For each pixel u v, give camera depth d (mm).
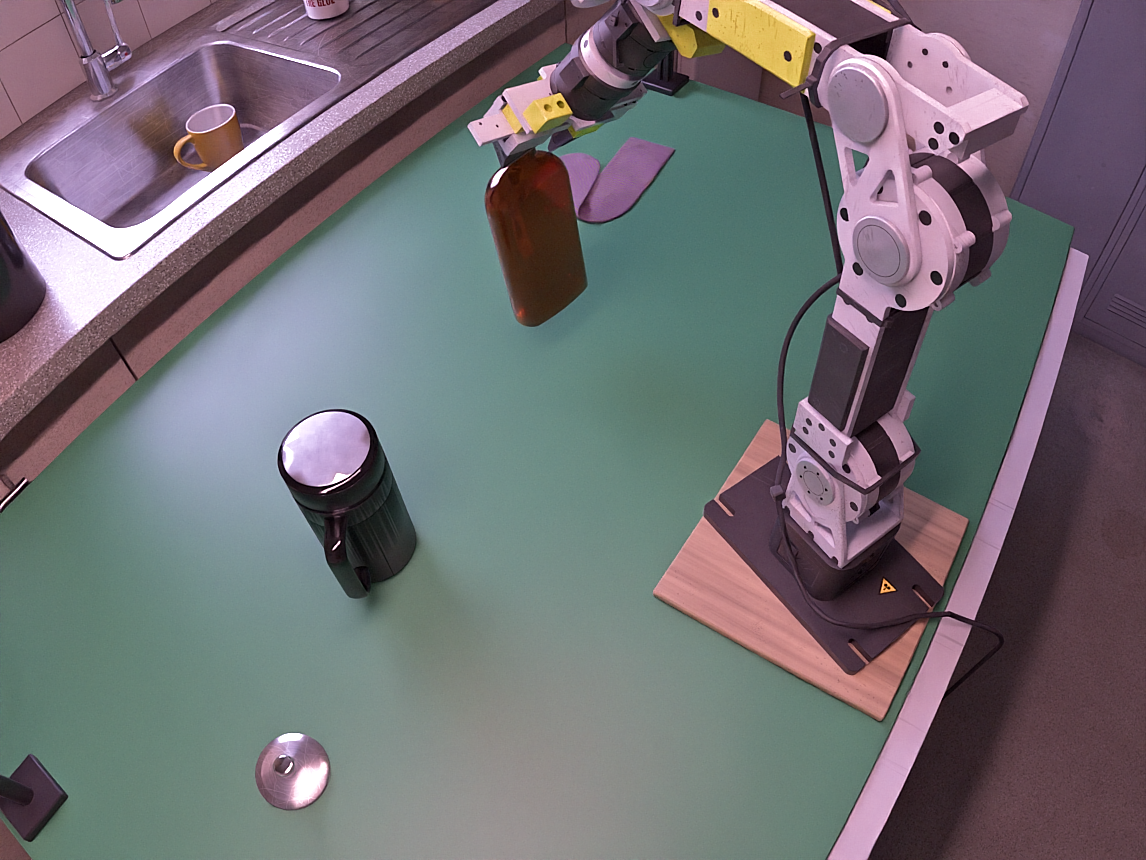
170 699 672
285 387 888
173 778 628
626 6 537
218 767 636
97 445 847
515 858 593
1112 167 1633
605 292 961
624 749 645
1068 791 1323
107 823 600
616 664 690
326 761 636
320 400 875
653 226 1032
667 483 799
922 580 704
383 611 725
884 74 372
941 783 1360
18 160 1089
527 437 837
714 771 631
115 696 672
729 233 1021
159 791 620
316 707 670
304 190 1120
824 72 410
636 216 1045
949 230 400
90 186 1199
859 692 655
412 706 671
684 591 719
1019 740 1394
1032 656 1495
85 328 853
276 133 1061
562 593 732
